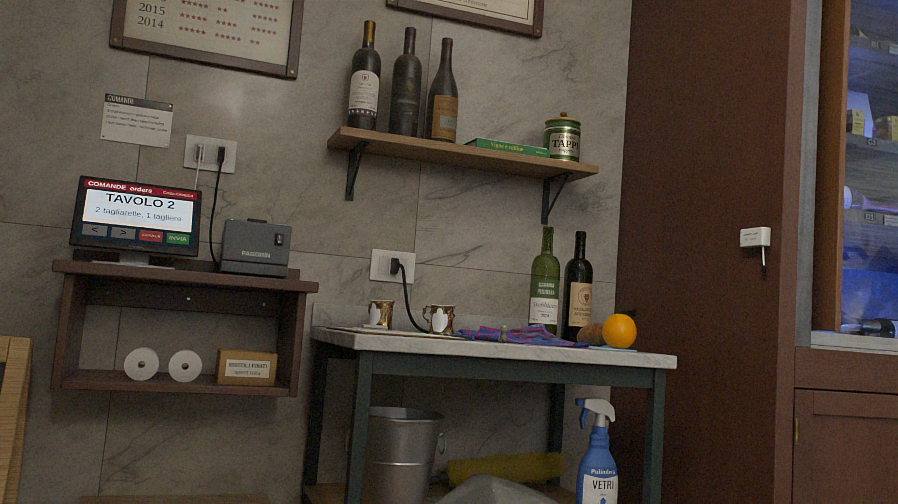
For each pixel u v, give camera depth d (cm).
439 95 199.9
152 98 187.2
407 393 203.2
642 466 204.3
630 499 208.0
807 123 170.4
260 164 194.6
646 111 219.7
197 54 189.4
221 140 191.0
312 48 201.0
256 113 195.1
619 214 228.1
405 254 204.6
